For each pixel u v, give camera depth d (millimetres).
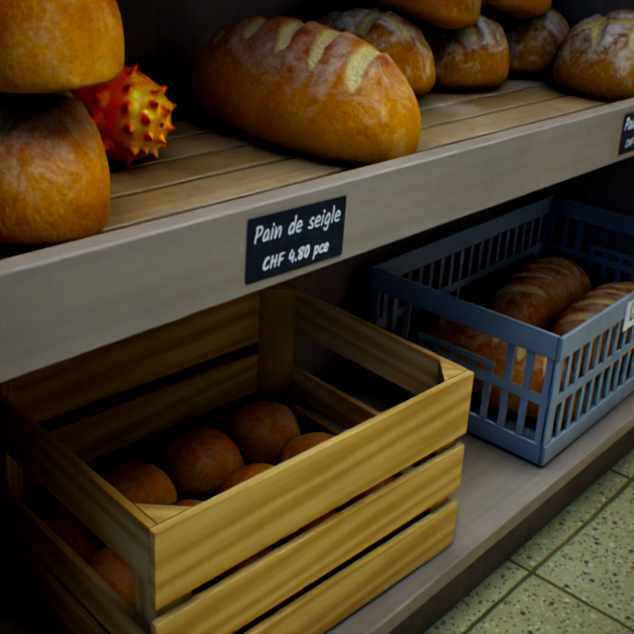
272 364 1131
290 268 638
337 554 850
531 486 1124
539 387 1212
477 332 1274
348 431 814
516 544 1182
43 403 921
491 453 1187
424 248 1359
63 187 537
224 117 850
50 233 537
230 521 727
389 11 1009
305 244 643
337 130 756
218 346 1074
